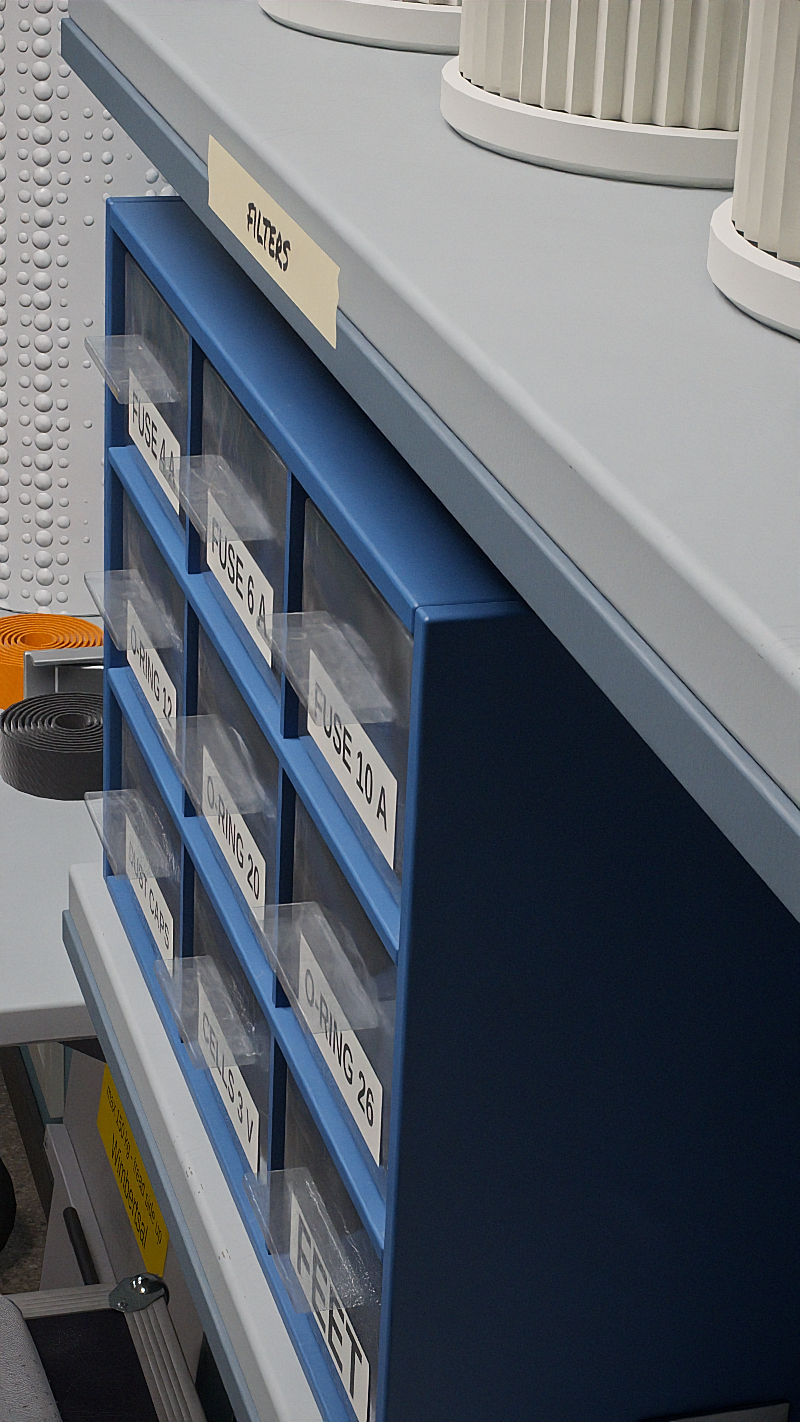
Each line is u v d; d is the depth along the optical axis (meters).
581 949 0.649
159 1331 1.920
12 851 1.314
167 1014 0.933
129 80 0.828
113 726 1.000
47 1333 1.915
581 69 0.657
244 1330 0.791
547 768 0.628
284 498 0.853
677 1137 0.678
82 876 1.031
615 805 0.637
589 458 0.475
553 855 0.638
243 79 0.747
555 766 0.629
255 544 0.856
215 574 0.824
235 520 0.851
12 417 1.535
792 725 0.396
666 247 0.604
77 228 1.491
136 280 0.939
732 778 0.414
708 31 0.644
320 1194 0.808
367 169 0.658
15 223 1.493
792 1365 0.716
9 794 1.369
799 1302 0.708
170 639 0.993
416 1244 0.670
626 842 0.641
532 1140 0.667
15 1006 1.186
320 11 0.799
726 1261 0.697
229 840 0.831
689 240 0.611
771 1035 0.673
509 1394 0.695
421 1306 0.677
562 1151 0.670
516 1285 0.682
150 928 0.964
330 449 0.706
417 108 0.722
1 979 1.205
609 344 0.536
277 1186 0.803
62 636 1.487
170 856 1.026
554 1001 0.653
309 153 0.671
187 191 0.750
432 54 0.789
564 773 0.630
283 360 0.773
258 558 0.858
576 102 0.660
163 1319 1.933
